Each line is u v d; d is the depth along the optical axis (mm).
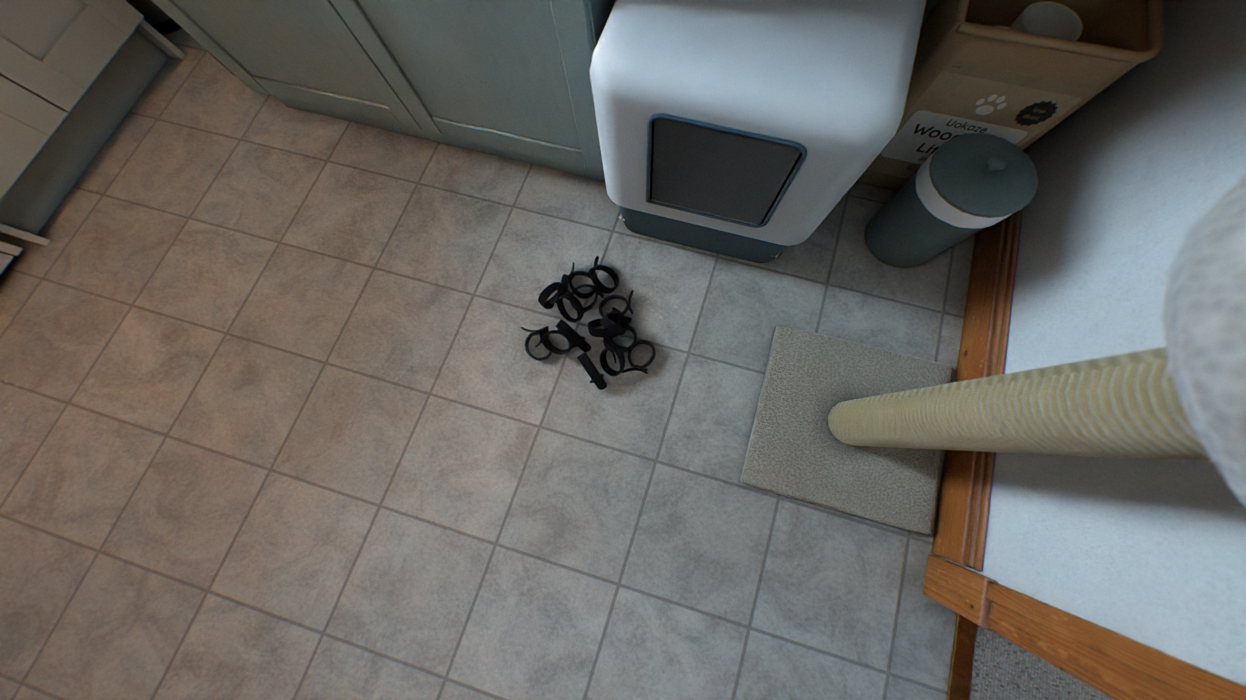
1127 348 531
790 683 682
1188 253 200
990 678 676
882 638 695
